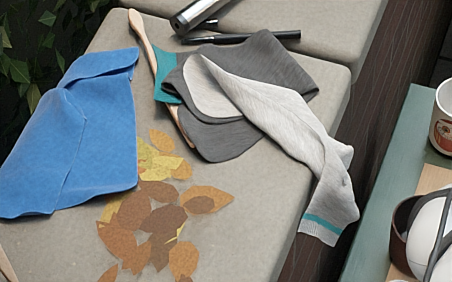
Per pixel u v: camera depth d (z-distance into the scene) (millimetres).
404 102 1614
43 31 1439
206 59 1071
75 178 1035
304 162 1037
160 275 973
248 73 1100
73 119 1064
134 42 1135
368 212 1504
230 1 1166
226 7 1161
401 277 1438
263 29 1117
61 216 1012
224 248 987
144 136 1064
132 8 1180
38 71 1328
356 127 1452
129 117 1074
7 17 1217
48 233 1001
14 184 1027
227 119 1067
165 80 1056
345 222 1102
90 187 1024
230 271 973
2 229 1005
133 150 1048
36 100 1334
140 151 1048
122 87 1085
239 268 975
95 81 1088
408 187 1526
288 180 1029
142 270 976
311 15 1151
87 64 1109
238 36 1125
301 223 1044
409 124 1590
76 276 974
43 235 1000
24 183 1027
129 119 1073
